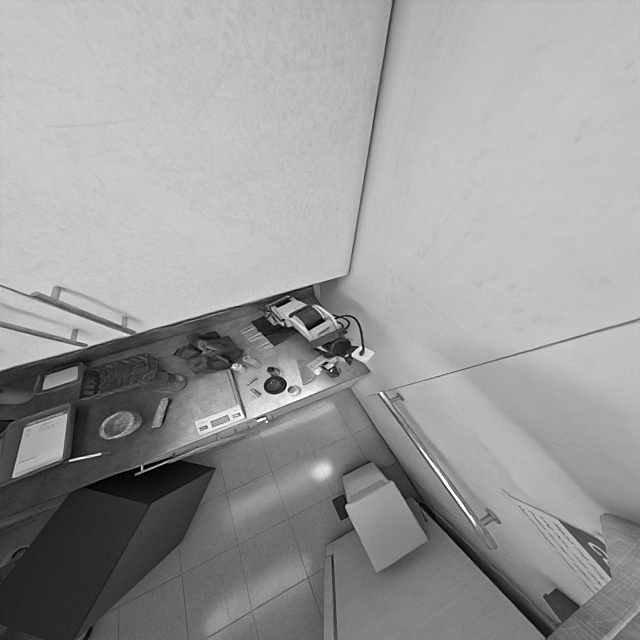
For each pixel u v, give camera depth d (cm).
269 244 38.0
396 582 74.7
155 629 96.8
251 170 26.5
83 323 38.2
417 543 81.5
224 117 21.4
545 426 26.6
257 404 78.2
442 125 20.5
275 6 16.8
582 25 11.9
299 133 24.9
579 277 17.1
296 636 95.4
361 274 51.5
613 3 10.9
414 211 28.4
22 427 73.5
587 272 16.6
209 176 25.4
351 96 23.7
